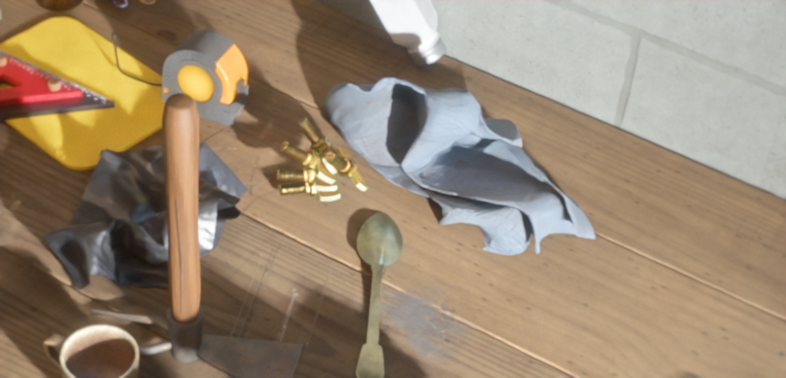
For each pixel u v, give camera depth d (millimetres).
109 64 1521
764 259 1366
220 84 1429
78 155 1410
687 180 1446
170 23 1591
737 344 1281
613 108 1498
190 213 1109
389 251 1323
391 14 1514
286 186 1381
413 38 1523
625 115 1494
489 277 1326
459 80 1545
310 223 1365
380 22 1611
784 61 1349
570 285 1325
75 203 1366
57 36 1553
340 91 1465
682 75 1424
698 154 1470
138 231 1267
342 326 1270
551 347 1266
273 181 1406
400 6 1506
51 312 1261
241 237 1346
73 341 1175
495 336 1274
